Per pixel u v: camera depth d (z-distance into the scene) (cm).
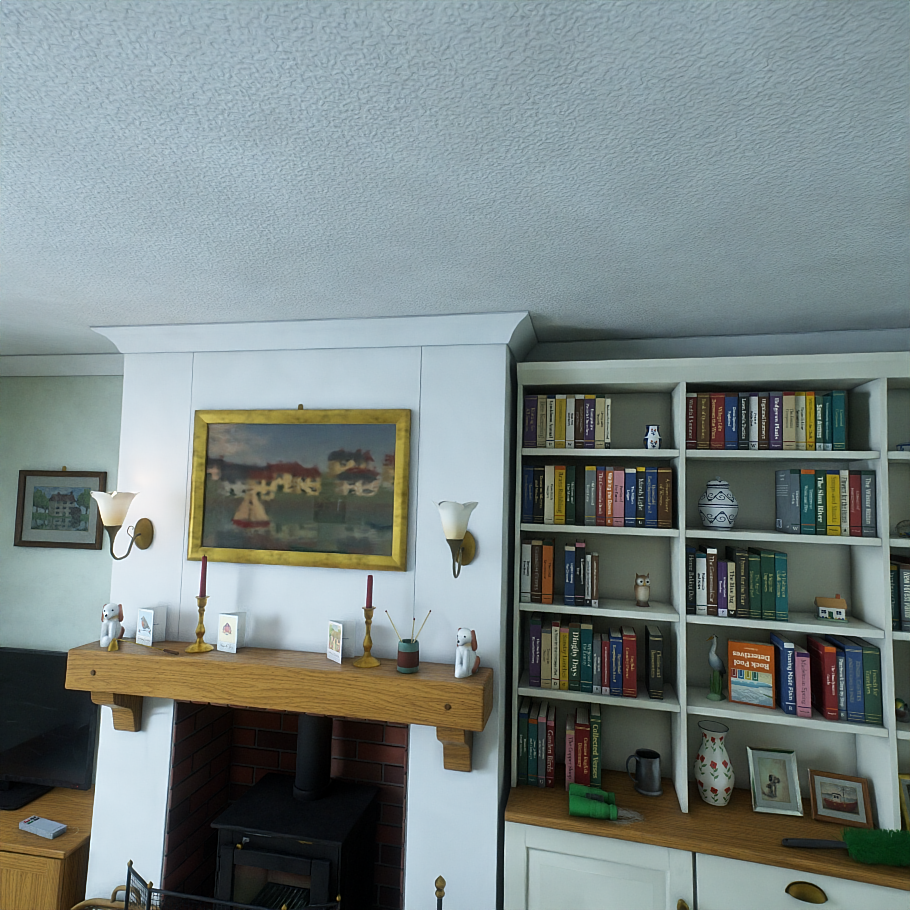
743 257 144.6
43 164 111.7
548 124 94.3
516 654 205.4
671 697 200.4
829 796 191.9
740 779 208.8
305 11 73.9
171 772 215.6
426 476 201.5
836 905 168.7
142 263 158.8
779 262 147.5
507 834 188.6
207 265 158.4
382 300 182.9
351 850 206.3
